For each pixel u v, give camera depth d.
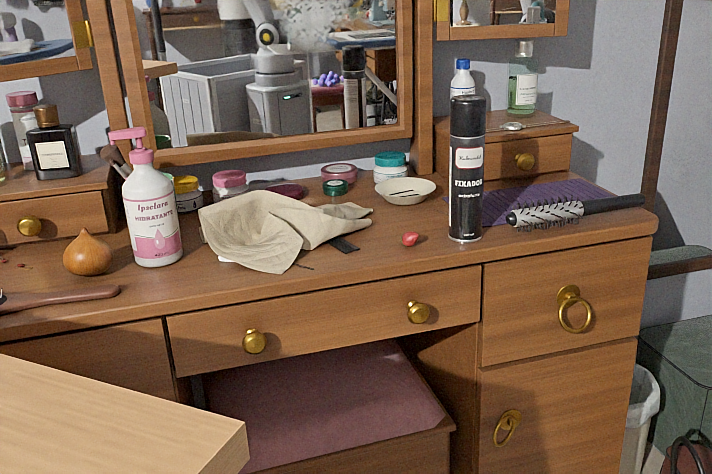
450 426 1.151
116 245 1.059
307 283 0.931
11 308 0.864
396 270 0.962
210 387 1.270
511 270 1.026
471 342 1.103
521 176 1.275
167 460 0.398
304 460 1.087
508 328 1.067
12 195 1.024
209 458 0.398
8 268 0.996
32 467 0.397
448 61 1.344
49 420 0.437
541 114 1.346
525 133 1.226
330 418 1.124
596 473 1.255
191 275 0.948
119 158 1.032
